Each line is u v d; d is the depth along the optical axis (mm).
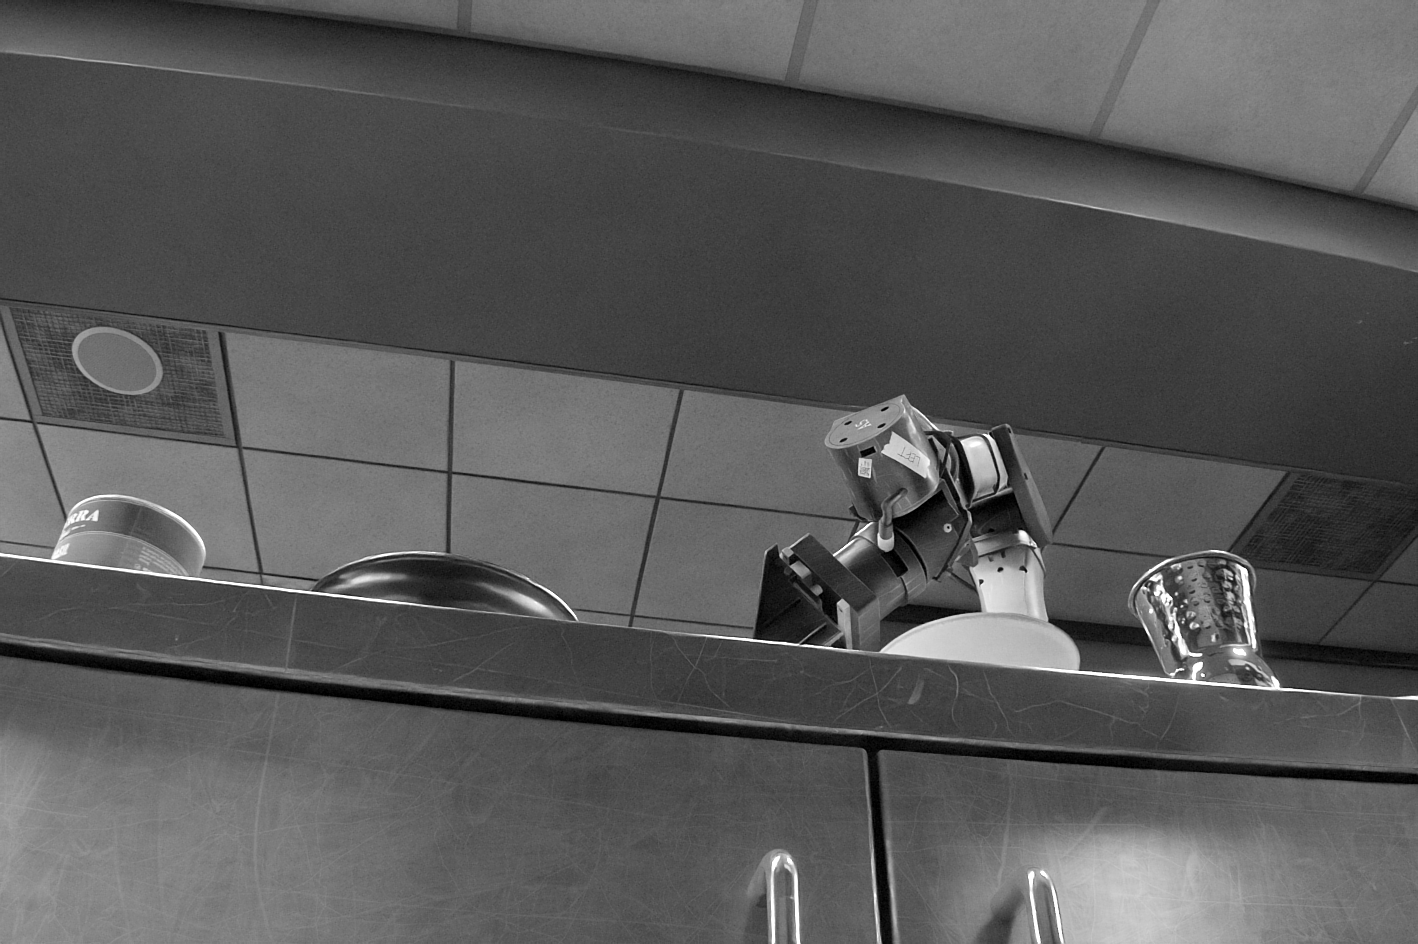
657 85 2184
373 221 2209
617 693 580
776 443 3431
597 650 594
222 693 546
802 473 3526
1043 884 508
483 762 549
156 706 535
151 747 521
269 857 500
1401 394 2544
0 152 2072
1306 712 649
